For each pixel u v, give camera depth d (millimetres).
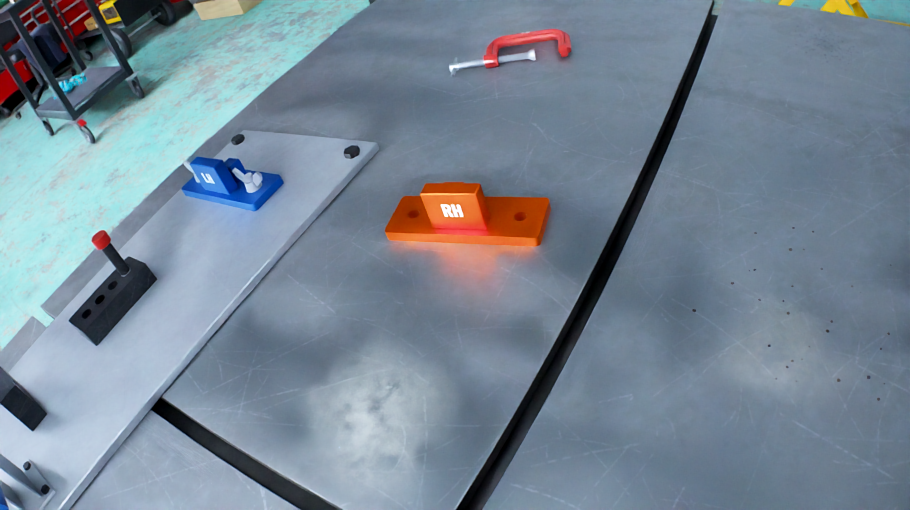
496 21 1015
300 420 542
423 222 667
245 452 535
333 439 516
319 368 580
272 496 491
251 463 561
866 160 531
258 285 697
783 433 383
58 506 527
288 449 522
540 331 531
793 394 401
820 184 534
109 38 2929
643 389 456
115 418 595
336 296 644
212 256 746
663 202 592
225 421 566
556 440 451
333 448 510
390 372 551
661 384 453
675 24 843
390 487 467
